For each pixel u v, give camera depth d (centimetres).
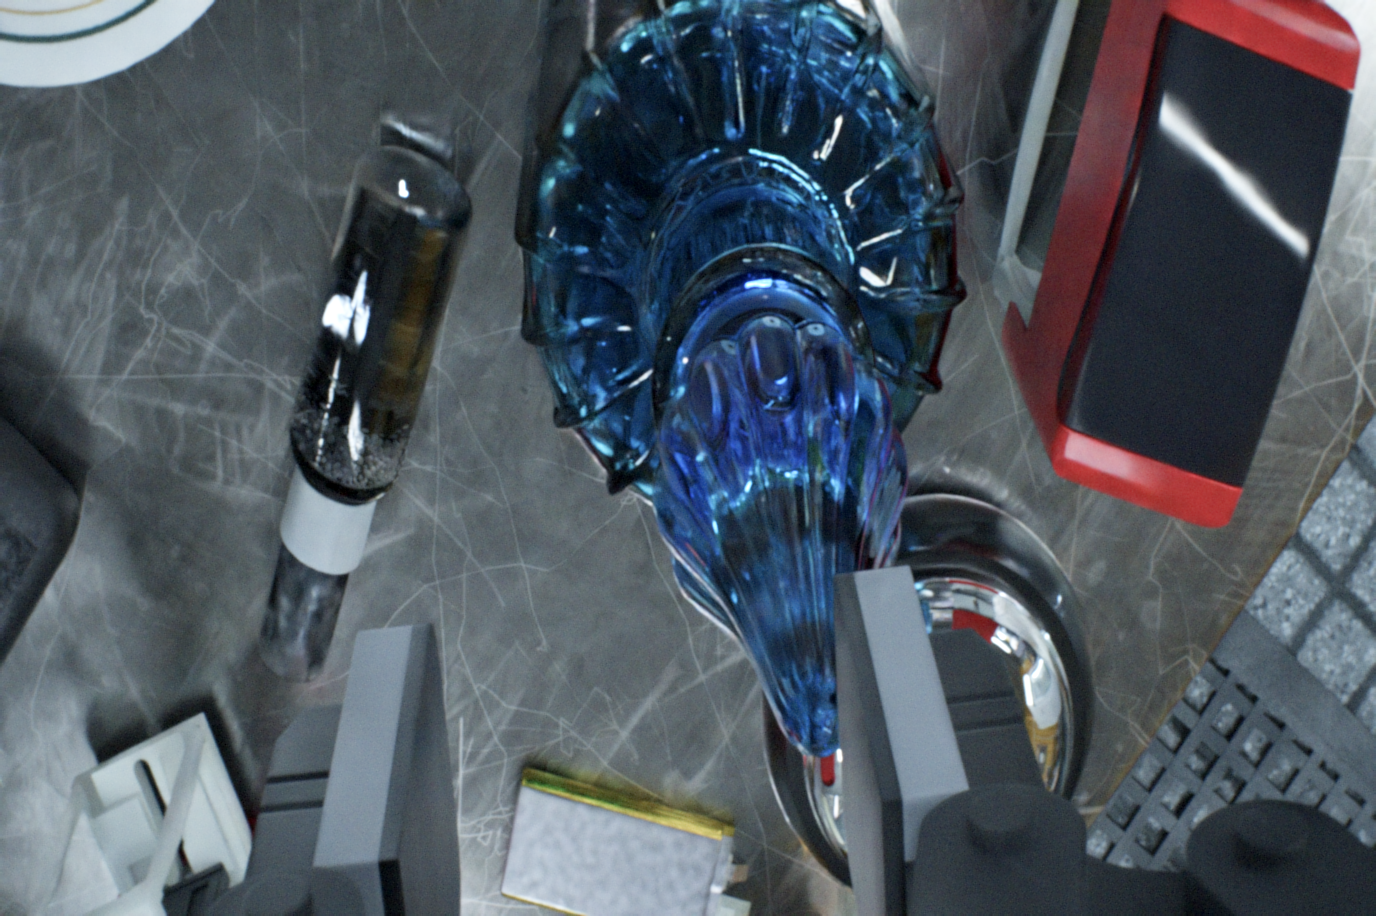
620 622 56.9
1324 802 162.1
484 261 54.2
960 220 54.2
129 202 53.4
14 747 57.3
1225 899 14.2
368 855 16.0
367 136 53.2
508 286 54.4
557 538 56.2
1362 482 156.0
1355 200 54.4
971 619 53.4
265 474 55.5
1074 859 14.8
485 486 55.8
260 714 57.3
